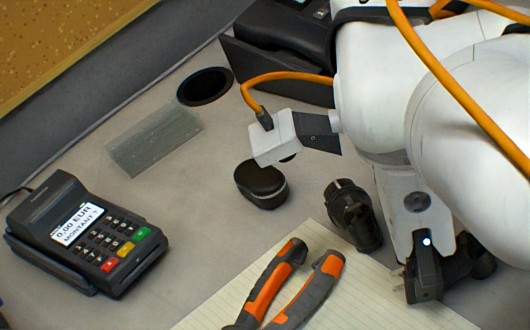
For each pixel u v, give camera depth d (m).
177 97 1.360
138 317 1.107
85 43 1.337
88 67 1.367
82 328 1.120
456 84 0.493
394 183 0.871
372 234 1.055
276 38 1.253
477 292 0.990
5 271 1.226
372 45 0.744
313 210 1.139
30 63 1.301
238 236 1.147
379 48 0.740
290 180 1.184
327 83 0.916
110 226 1.155
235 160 1.238
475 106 0.486
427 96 0.591
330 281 1.030
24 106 1.331
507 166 0.481
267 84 1.293
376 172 0.898
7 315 1.171
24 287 1.196
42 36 1.299
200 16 1.440
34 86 1.315
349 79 0.737
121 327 1.104
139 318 1.105
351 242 1.088
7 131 1.329
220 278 1.110
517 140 0.482
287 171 1.196
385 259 1.057
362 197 1.075
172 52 1.433
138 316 1.108
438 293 0.986
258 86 1.309
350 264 1.067
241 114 1.296
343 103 0.743
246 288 1.088
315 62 1.254
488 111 0.505
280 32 1.250
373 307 1.018
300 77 0.909
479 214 0.492
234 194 1.197
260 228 1.145
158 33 1.411
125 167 1.294
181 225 1.188
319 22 1.282
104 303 1.137
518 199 0.478
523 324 0.947
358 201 1.065
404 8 0.765
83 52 1.340
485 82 0.539
